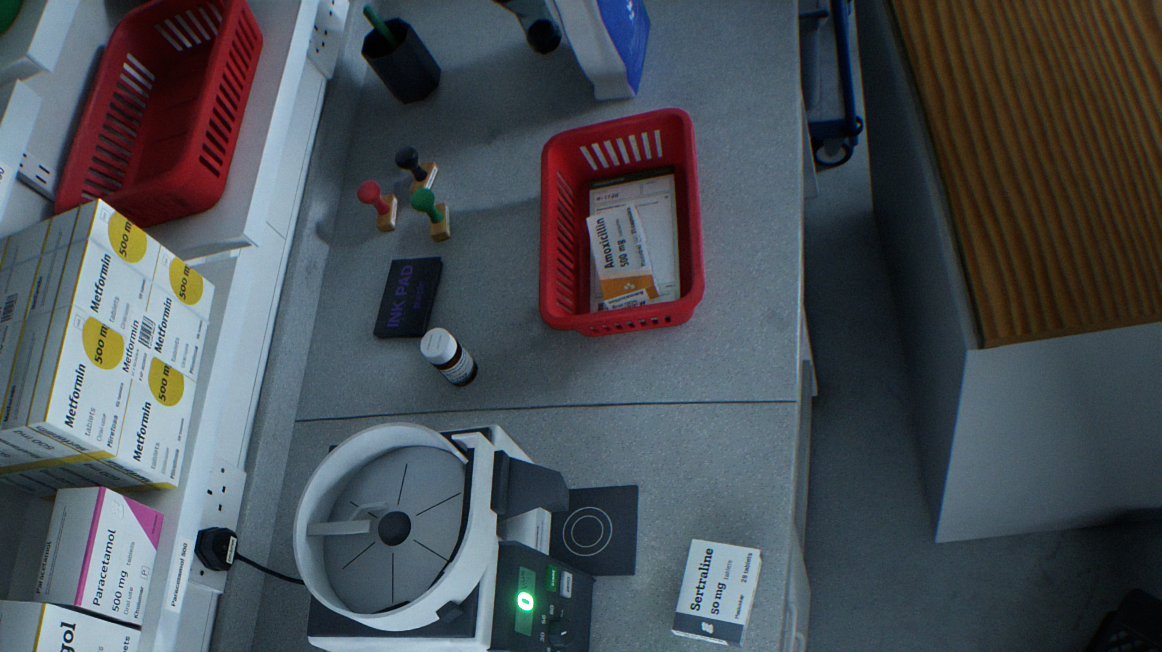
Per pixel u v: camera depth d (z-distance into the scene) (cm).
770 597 84.1
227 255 103.6
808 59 148.0
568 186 104.6
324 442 117.1
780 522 84.8
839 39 137.0
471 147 113.7
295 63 81.4
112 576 71.8
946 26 93.8
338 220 123.7
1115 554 134.5
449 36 119.8
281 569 116.8
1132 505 126.2
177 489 75.9
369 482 88.8
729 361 90.3
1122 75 81.7
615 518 93.6
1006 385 96.0
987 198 88.9
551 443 99.9
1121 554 133.9
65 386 64.9
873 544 159.4
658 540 91.3
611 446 96.0
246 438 108.7
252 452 115.3
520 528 89.3
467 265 110.4
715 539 88.1
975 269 88.9
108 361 68.4
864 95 136.2
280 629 115.1
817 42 144.4
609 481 95.4
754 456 87.3
